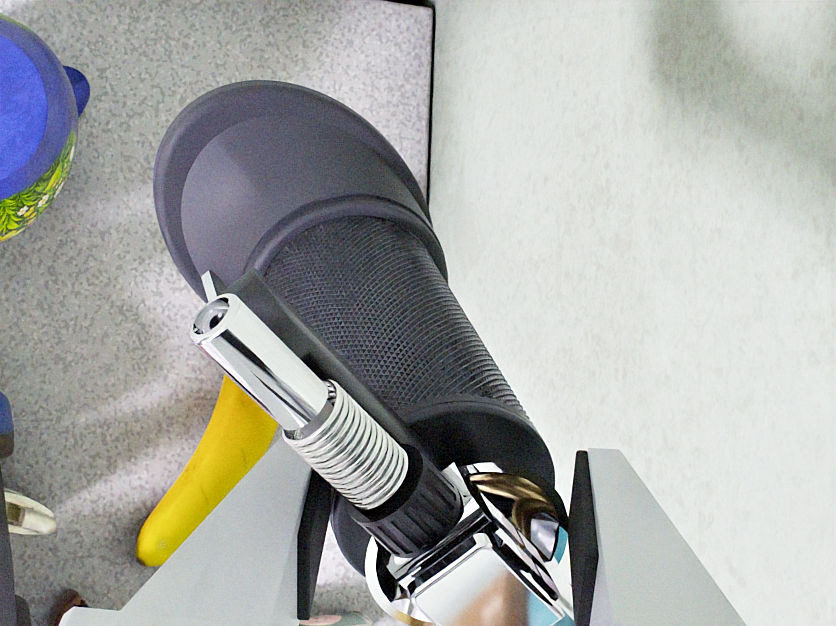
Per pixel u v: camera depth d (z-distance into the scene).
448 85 0.706
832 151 0.441
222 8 0.673
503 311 0.640
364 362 0.259
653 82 0.538
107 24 0.649
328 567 0.687
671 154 0.524
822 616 0.432
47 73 0.520
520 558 0.231
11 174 0.509
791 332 0.455
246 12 0.678
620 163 0.556
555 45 0.609
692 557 0.205
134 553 0.646
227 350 0.194
